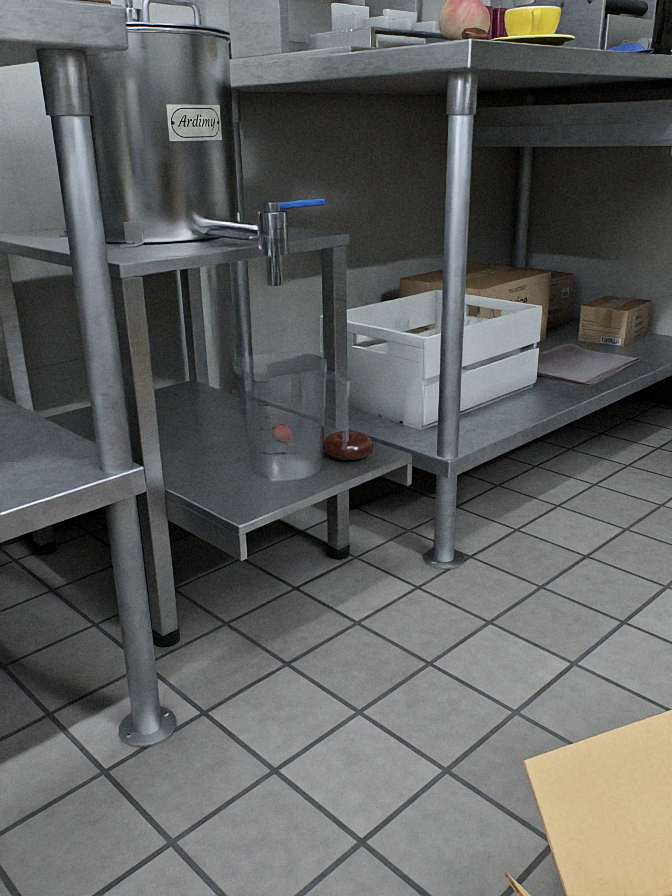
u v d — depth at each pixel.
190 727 1.140
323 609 1.412
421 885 0.899
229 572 1.536
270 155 1.871
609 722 1.136
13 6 0.740
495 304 1.867
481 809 0.996
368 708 1.170
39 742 1.119
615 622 1.362
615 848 0.761
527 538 1.642
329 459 1.333
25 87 1.461
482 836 0.959
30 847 0.958
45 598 1.463
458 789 1.026
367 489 1.878
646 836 0.774
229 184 1.317
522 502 1.799
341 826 0.975
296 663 1.271
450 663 1.264
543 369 1.968
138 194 1.233
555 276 2.361
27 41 0.757
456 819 0.982
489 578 1.499
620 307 2.181
